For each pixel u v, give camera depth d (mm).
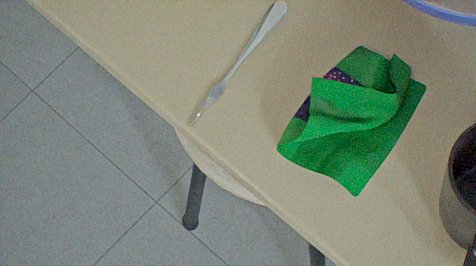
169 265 1683
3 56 1858
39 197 1746
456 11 867
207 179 1735
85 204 1735
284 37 978
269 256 1676
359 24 977
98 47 990
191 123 948
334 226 903
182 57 978
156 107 967
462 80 947
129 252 1697
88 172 1757
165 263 1685
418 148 925
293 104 951
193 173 1505
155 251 1694
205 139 944
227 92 961
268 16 986
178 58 978
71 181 1753
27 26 1878
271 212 1704
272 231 1692
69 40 1859
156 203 1726
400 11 979
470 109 935
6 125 1804
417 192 909
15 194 1752
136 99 1803
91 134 1784
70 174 1758
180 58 978
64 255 1703
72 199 1740
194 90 964
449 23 970
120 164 1758
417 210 903
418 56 960
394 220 901
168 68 975
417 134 930
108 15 1002
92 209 1731
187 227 1691
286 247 1680
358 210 907
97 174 1754
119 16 1001
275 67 967
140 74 975
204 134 946
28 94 1824
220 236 1695
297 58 968
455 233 862
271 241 1685
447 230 878
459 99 940
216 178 1252
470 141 848
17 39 1869
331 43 972
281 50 973
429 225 896
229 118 950
